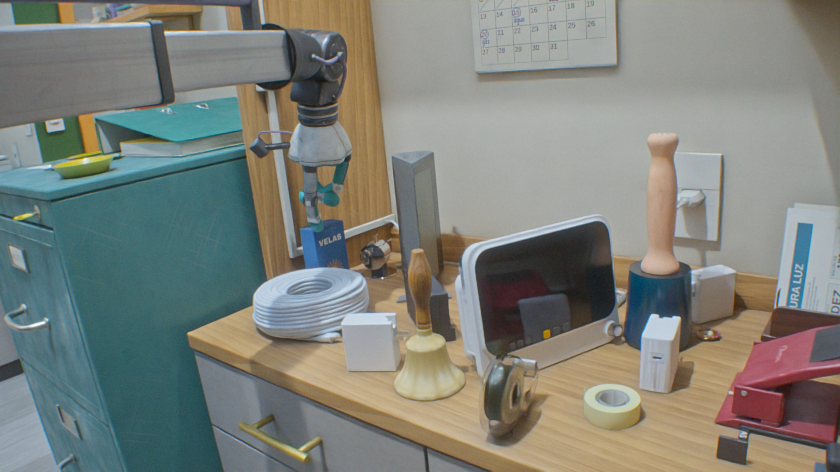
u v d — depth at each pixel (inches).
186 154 36.75
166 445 36.22
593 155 35.51
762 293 31.01
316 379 28.76
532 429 23.34
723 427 22.03
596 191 36.06
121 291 32.93
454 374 26.90
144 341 34.37
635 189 34.48
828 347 20.47
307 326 32.30
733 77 29.35
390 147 45.38
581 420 23.58
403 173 36.60
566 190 37.31
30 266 35.03
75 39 18.33
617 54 32.79
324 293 33.29
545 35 34.73
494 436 23.14
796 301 27.26
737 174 30.64
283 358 31.21
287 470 32.86
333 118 34.34
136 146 40.19
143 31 20.80
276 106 37.53
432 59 40.66
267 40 27.59
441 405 25.64
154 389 35.20
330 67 32.29
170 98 22.15
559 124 36.29
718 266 31.29
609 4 31.85
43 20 91.10
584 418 23.69
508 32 36.16
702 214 32.09
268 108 36.89
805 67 27.08
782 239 30.09
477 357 26.29
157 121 41.22
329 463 29.84
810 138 27.88
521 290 26.58
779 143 28.88
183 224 35.44
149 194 33.52
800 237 27.34
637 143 33.61
